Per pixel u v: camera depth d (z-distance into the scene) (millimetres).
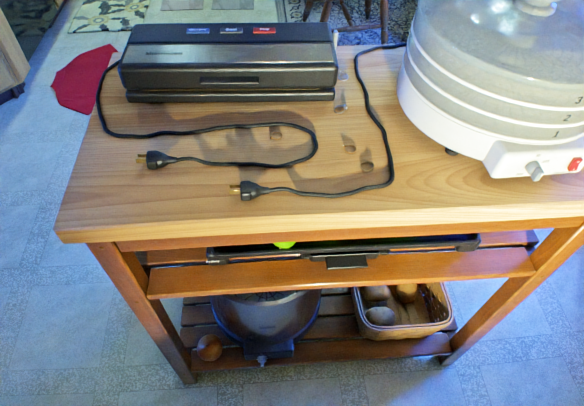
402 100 683
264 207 579
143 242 627
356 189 595
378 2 2800
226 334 1175
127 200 584
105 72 768
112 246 620
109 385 1249
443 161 642
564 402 1229
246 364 1170
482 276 804
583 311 1417
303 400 1233
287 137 672
